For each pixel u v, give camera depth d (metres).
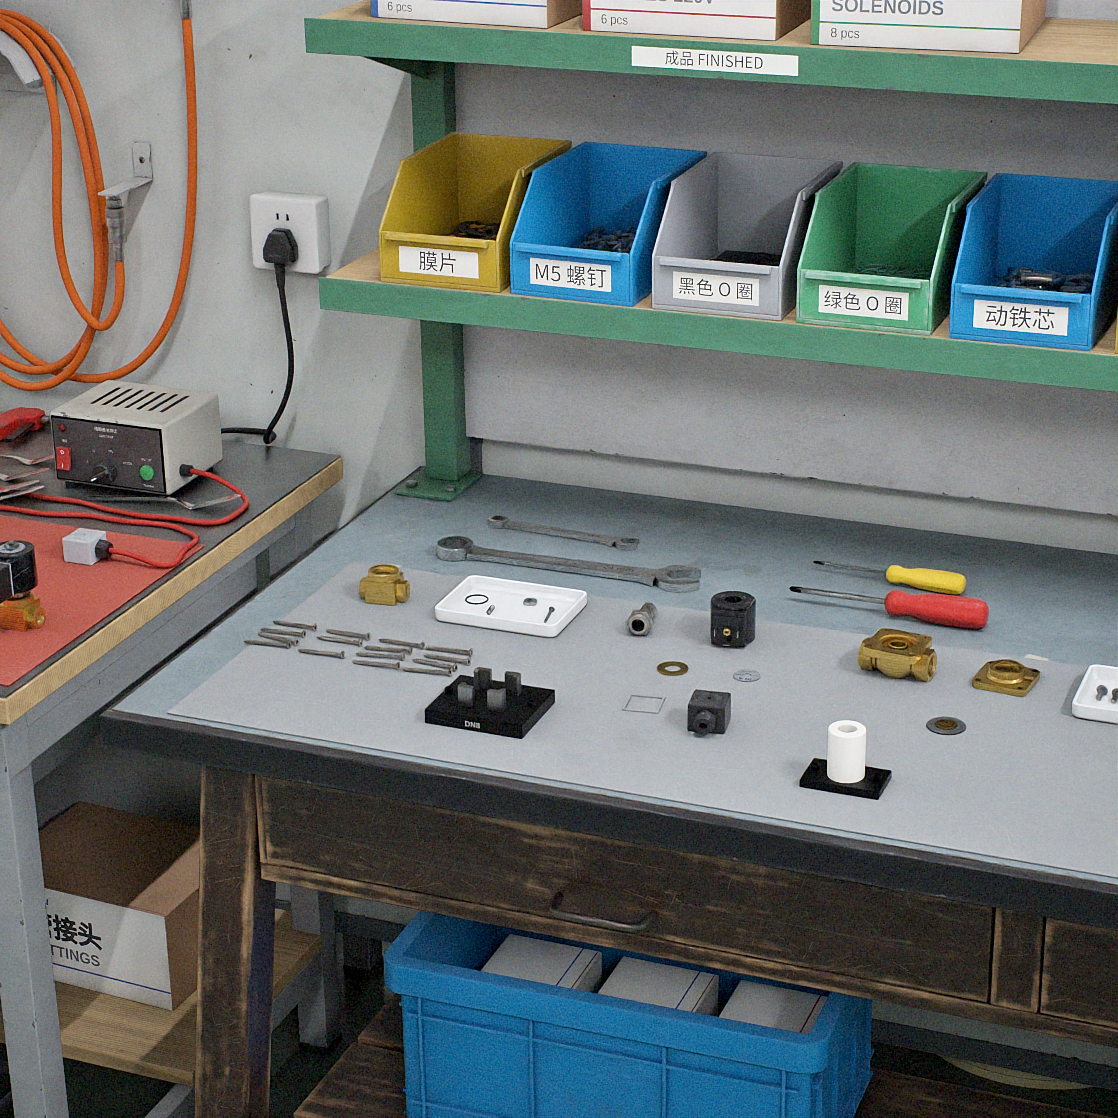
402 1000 2.534
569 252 2.386
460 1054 2.531
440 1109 2.567
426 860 2.228
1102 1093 3.052
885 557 2.576
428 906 2.247
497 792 2.124
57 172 2.849
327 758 2.180
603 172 2.567
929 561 2.564
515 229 2.422
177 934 2.908
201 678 2.326
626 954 2.722
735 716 2.229
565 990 2.449
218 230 2.887
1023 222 2.417
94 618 2.455
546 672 2.322
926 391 2.569
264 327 2.911
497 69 2.619
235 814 2.286
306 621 2.441
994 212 2.399
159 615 2.601
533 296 2.429
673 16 2.290
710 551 2.599
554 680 2.305
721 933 2.136
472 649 2.358
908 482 2.614
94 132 2.871
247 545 2.701
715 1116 2.443
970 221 2.293
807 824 2.043
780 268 2.320
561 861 2.172
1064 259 2.416
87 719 2.601
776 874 2.093
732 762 2.145
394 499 2.754
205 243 2.900
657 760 2.151
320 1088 2.663
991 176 2.461
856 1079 2.591
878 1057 3.130
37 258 2.997
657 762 2.147
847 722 2.097
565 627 2.417
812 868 2.032
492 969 2.667
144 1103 3.062
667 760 2.151
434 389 2.757
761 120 2.529
